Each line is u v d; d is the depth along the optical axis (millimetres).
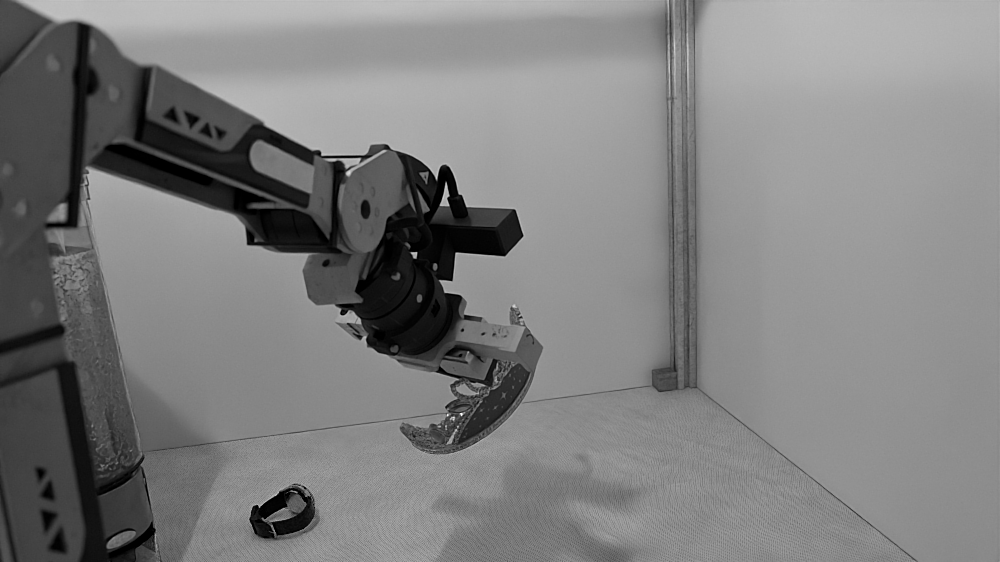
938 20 613
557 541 778
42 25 282
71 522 295
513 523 817
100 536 309
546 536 788
